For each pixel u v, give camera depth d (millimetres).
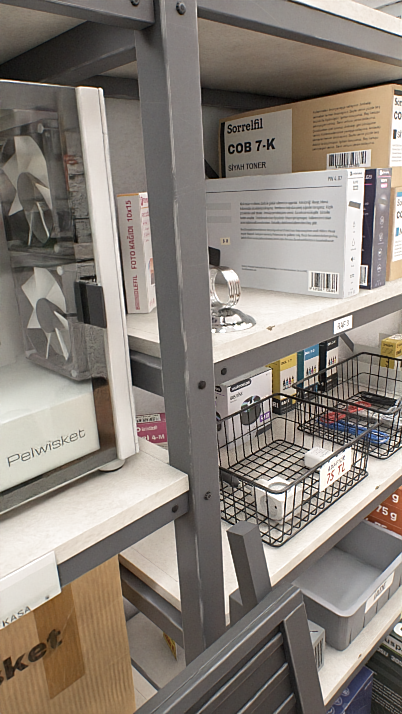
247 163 953
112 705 678
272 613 515
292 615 534
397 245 806
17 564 421
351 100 778
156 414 935
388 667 1157
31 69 569
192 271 481
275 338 600
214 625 614
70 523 470
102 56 476
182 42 424
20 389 529
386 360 1295
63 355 584
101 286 461
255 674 508
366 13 603
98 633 635
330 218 690
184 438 530
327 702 911
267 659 521
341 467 812
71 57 510
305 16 533
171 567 723
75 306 502
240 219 803
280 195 738
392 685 1161
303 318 632
